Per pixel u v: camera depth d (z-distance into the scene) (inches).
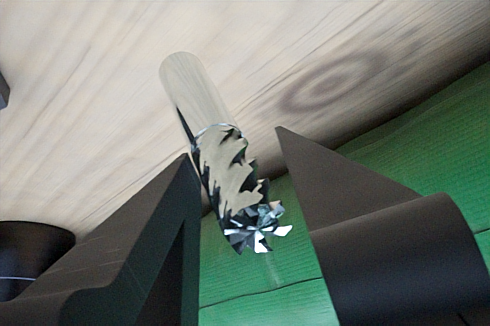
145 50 10.61
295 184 4.54
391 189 4.00
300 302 12.68
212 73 11.29
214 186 5.28
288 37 10.16
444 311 3.02
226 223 4.94
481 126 8.73
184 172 5.78
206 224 16.37
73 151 14.86
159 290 5.20
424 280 3.00
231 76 11.38
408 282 3.01
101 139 14.16
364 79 11.39
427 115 10.44
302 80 11.47
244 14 9.59
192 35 10.16
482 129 8.69
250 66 11.04
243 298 14.32
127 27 9.98
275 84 11.63
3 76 11.54
